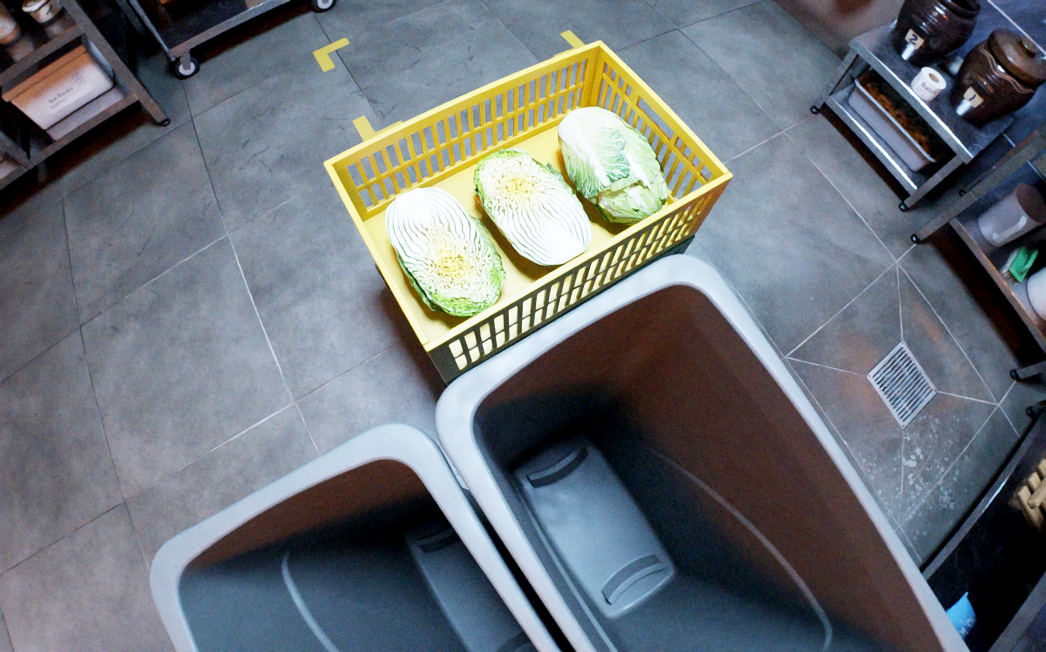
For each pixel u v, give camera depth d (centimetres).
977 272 143.8
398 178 149.3
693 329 47.6
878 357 131.8
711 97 165.7
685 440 64.9
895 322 136.1
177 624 30.8
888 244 146.1
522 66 168.1
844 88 157.4
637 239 83.7
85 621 97.7
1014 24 111.2
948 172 128.0
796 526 47.7
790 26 185.0
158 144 154.7
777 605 58.9
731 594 73.8
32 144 131.7
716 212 147.7
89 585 101.5
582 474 108.6
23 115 138.3
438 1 181.9
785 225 147.0
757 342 40.7
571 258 90.2
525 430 73.8
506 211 93.9
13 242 139.4
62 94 128.8
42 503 108.3
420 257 89.4
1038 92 114.8
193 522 110.6
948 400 127.0
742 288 138.6
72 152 154.3
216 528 33.9
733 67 172.4
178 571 32.4
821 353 131.9
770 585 58.7
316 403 123.8
